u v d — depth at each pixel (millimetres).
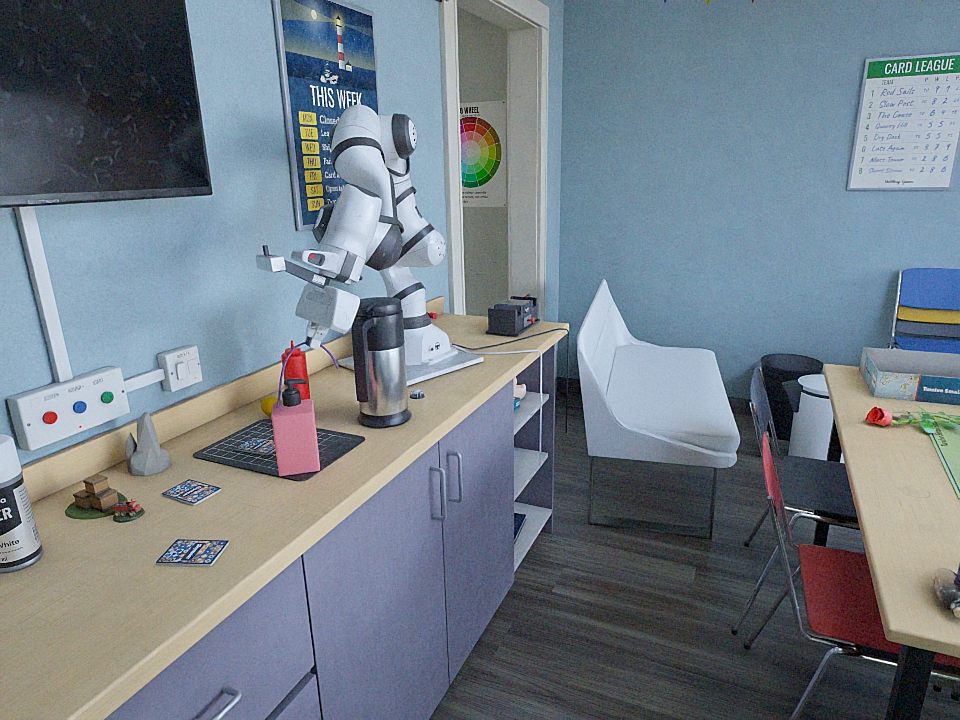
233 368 1571
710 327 3721
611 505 2804
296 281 1751
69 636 802
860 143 3150
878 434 1688
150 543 1001
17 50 992
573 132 3733
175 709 846
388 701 1401
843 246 3320
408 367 1801
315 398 1625
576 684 1841
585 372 2380
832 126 3191
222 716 877
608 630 2052
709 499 2834
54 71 1045
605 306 3199
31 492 1128
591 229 3852
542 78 3299
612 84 3568
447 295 2610
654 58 3442
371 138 1376
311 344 1186
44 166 1047
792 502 1924
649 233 3715
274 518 1065
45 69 1032
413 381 1701
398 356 1404
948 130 2992
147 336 1338
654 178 3617
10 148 997
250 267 1587
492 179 4024
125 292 1281
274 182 1633
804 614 2102
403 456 1294
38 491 1140
